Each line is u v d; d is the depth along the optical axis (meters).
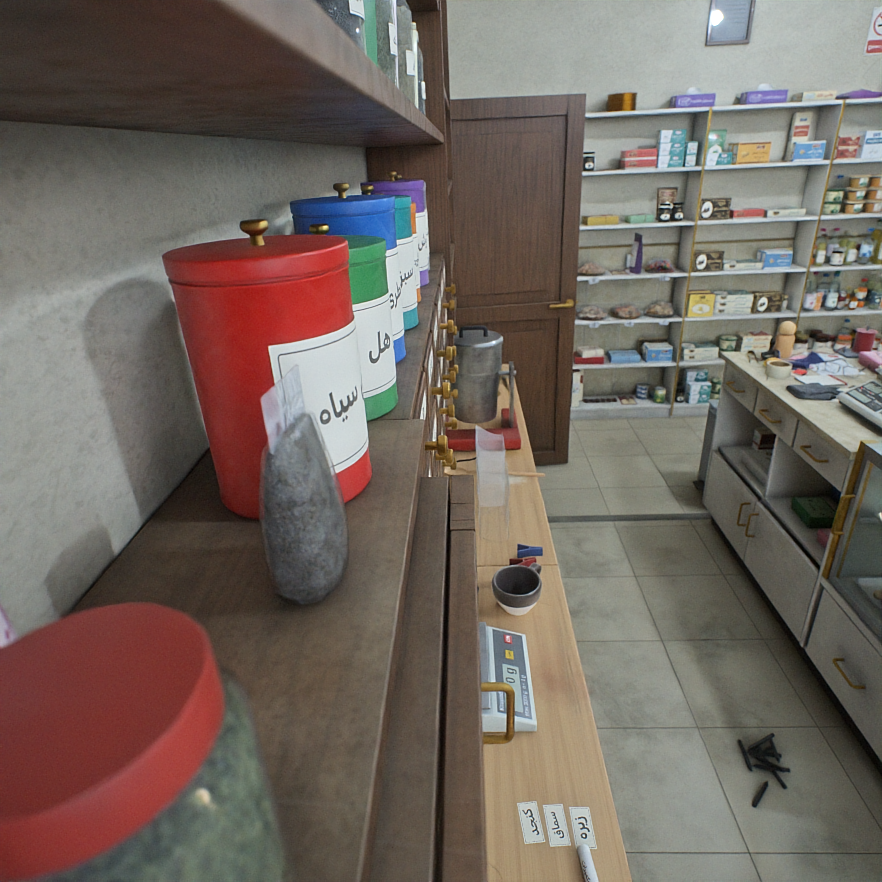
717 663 2.261
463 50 3.569
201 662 0.155
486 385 1.926
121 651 0.160
